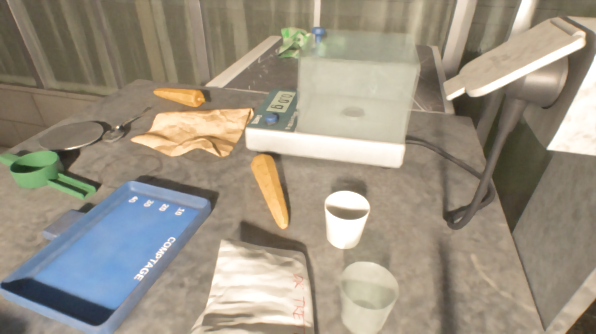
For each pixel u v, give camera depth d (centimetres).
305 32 102.8
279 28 457.6
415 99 75.0
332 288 31.9
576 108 20.7
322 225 38.7
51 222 38.9
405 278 32.8
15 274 31.2
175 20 492.6
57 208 40.9
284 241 36.7
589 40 19.9
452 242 36.7
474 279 32.8
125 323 28.9
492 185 43.8
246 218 39.6
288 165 48.6
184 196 40.5
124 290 31.1
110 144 53.1
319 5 124.6
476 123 71.1
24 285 31.5
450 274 33.2
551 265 29.4
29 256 34.8
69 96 181.0
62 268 33.1
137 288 29.8
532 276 32.2
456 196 43.0
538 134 24.2
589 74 19.6
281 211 38.1
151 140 51.1
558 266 28.4
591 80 19.7
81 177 46.0
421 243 36.5
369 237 37.2
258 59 97.9
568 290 26.6
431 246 36.2
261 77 85.9
